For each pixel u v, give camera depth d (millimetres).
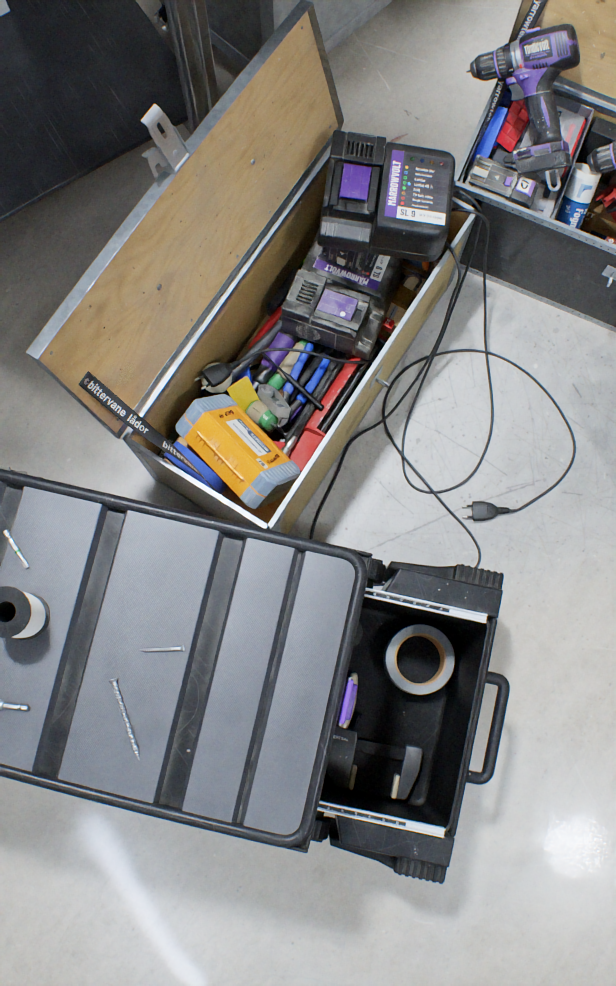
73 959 1319
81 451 1501
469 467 1503
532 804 1381
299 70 1185
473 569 1219
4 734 918
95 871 1351
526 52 1275
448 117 1655
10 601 880
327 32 1539
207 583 959
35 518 970
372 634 1394
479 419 1522
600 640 1440
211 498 1272
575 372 1543
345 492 1491
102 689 930
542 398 1531
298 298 1392
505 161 1335
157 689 931
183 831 1367
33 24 1426
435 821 1185
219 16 1498
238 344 1494
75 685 943
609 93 1358
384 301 1411
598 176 1398
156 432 1197
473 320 1562
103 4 1436
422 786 1343
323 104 1278
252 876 1353
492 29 1704
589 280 1437
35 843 1358
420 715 1367
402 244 1258
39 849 1356
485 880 1354
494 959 1327
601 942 1333
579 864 1360
